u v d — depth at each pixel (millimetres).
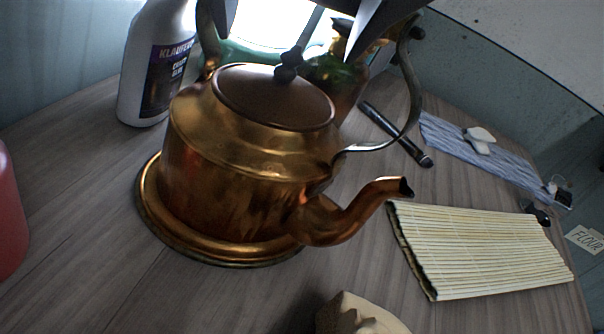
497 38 585
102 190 236
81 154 251
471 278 298
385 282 272
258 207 206
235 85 190
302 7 331
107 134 277
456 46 619
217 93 186
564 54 558
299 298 233
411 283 281
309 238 223
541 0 514
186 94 210
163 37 238
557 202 421
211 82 192
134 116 284
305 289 241
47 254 186
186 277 214
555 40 549
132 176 256
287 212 221
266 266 239
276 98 189
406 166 418
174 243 221
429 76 673
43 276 175
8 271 160
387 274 279
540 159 702
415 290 276
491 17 565
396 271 285
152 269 209
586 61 550
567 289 362
